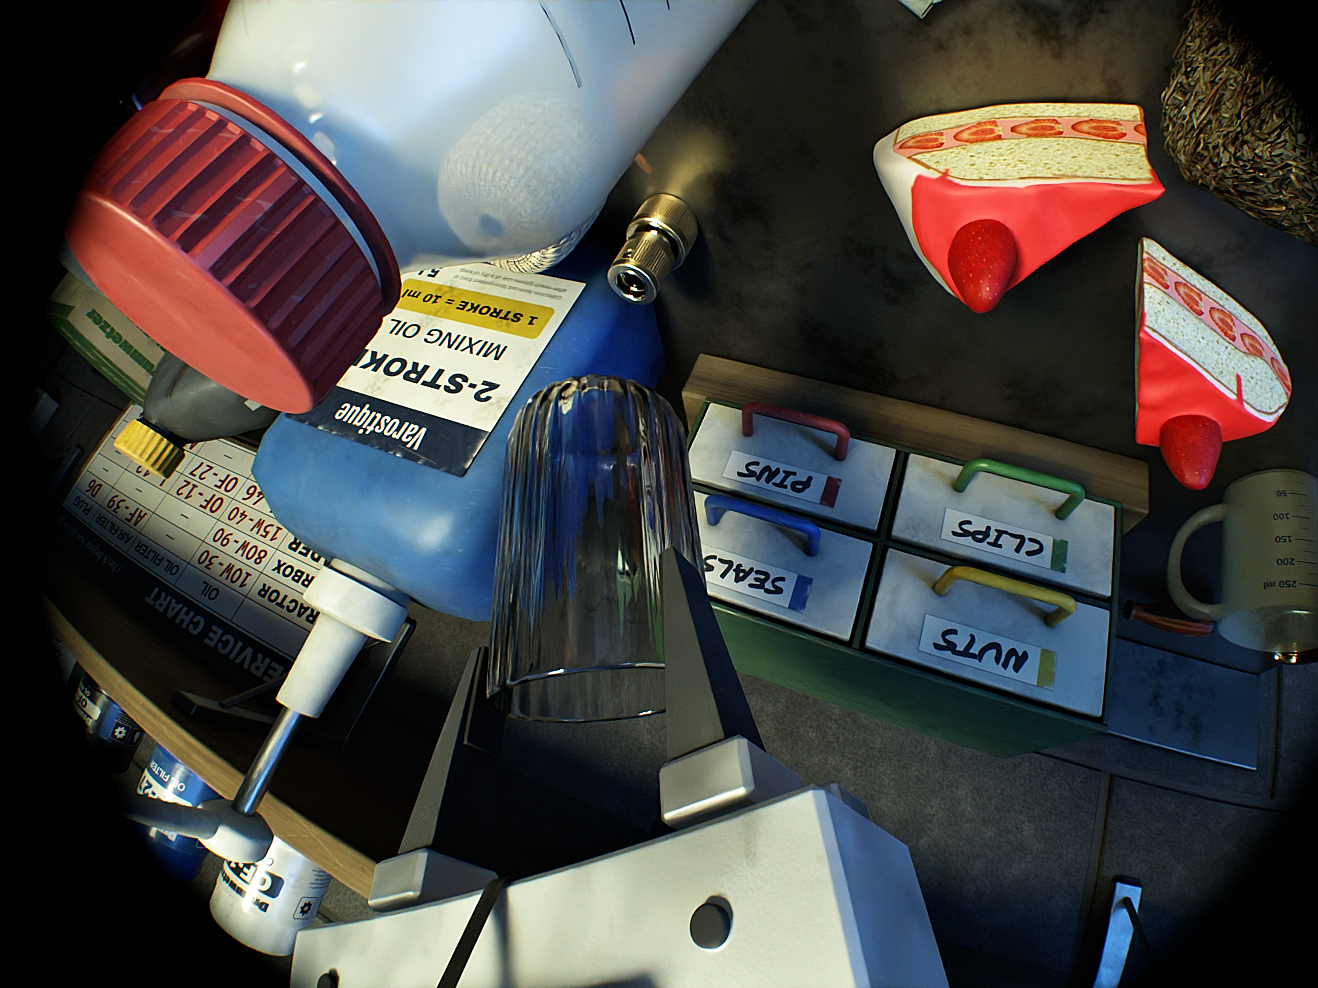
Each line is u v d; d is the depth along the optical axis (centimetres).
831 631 31.3
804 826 8.3
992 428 37.9
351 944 10.9
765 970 7.2
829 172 28.0
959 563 33.0
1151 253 24.0
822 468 36.4
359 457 29.2
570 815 55.4
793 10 22.4
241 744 41.6
